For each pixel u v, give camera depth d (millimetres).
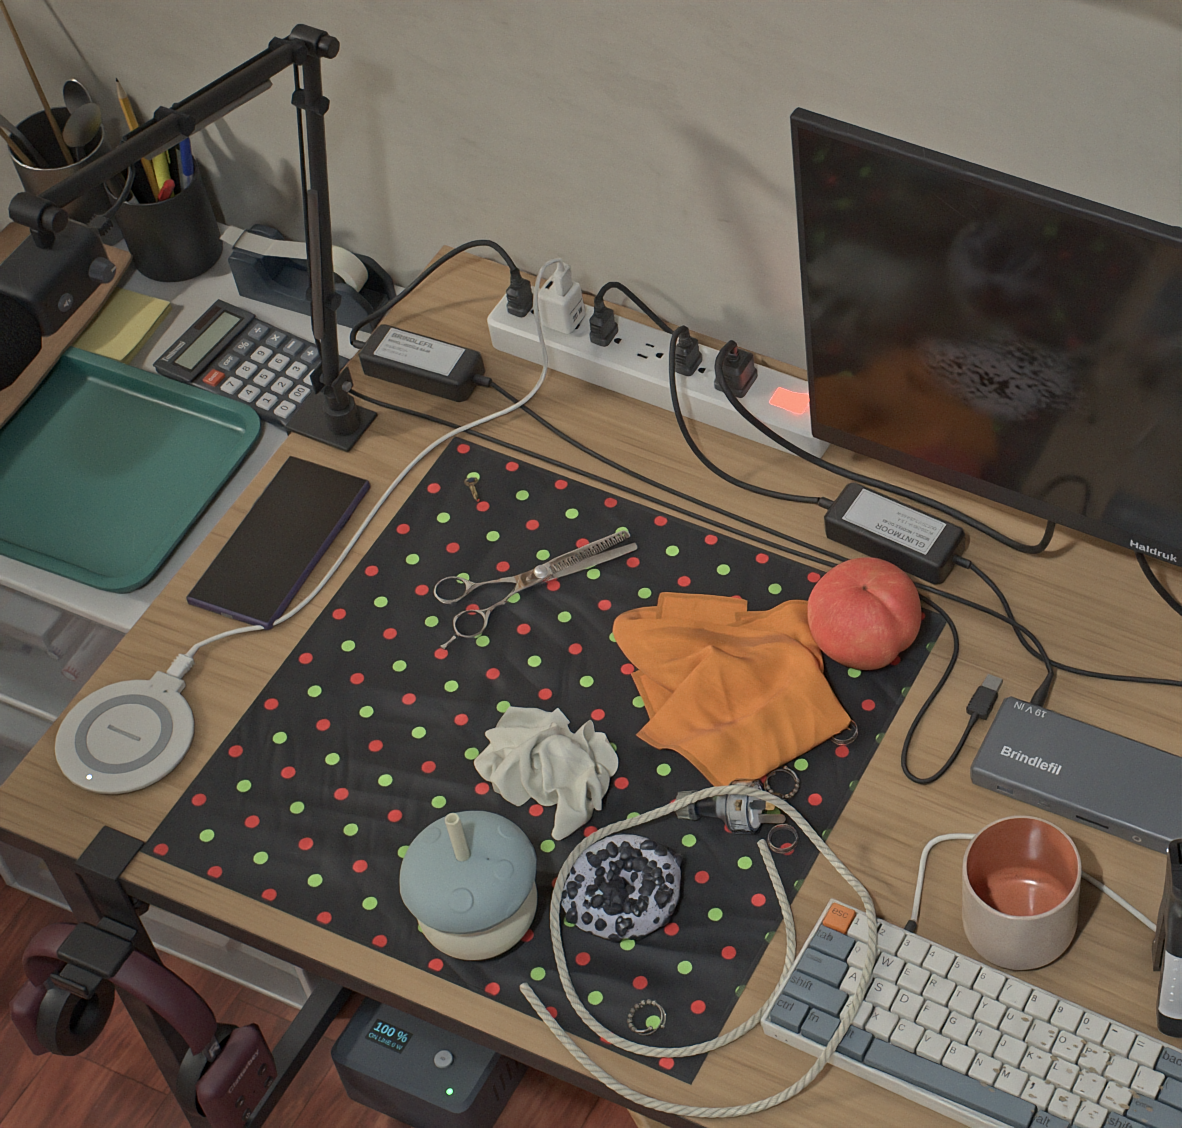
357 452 1993
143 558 2019
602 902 1704
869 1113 1645
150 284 2212
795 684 1819
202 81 2140
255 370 2136
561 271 1985
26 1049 2463
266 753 1813
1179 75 1666
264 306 2198
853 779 1805
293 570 1907
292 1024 2346
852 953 1688
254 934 1723
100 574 2009
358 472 1980
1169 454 1661
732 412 1987
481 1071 2353
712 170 1942
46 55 2209
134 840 1765
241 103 1720
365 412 2013
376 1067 2355
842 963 1683
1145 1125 1618
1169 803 1769
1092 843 1775
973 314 1639
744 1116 1643
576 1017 1685
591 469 1985
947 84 1764
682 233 2017
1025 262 1580
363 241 2217
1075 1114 1623
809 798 1795
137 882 1748
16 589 2013
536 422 2015
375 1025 2381
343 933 1723
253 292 2193
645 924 1708
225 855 1760
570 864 1719
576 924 1713
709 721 1824
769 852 1760
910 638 1840
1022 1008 1666
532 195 2064
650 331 2033
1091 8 1655
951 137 1802
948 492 1975
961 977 1677
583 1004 1691
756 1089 1654
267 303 2198
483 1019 1684
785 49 1807
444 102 2021
